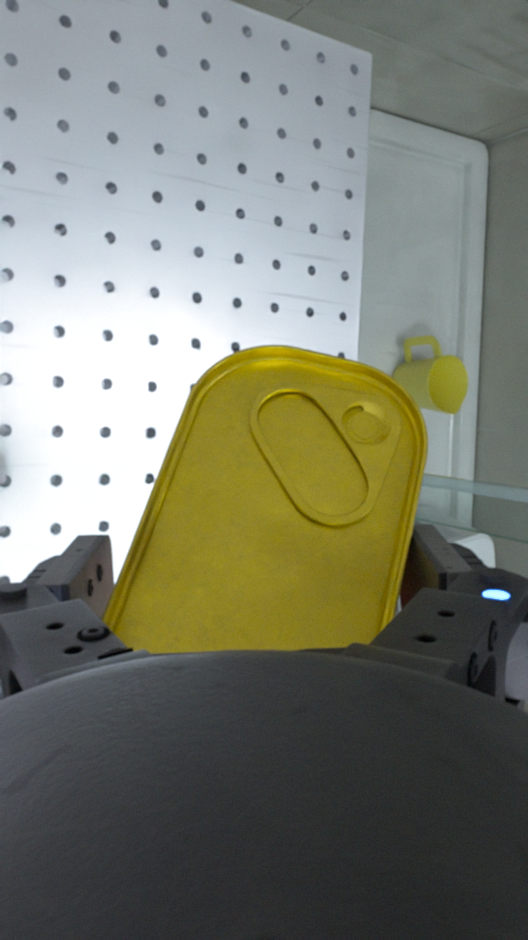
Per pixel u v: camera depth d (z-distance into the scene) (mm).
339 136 446
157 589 152
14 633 96
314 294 447
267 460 165
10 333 355
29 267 357
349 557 156
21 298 356
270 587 153
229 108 405
